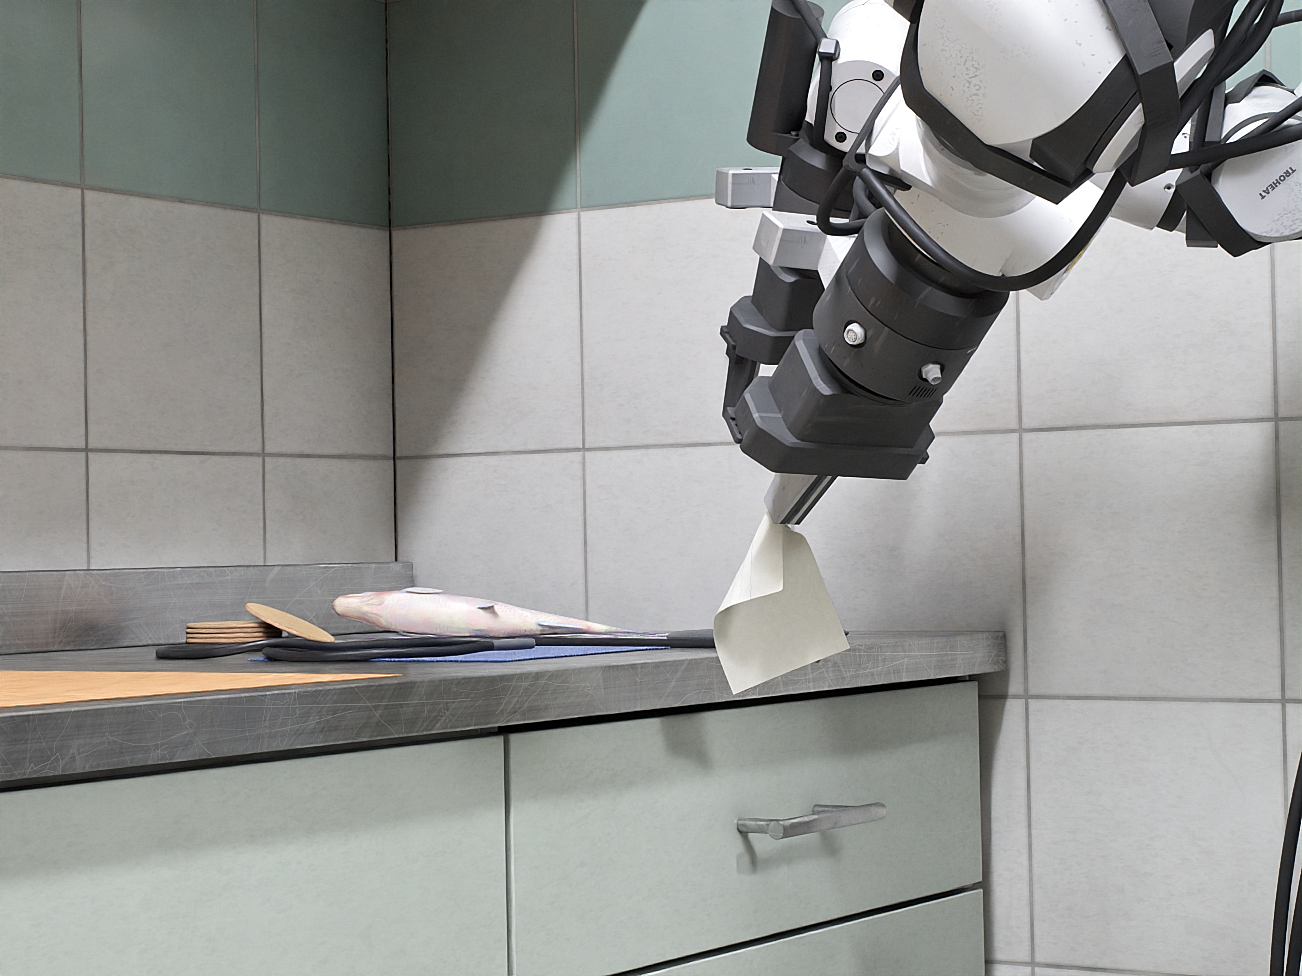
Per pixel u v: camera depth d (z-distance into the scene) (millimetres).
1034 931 2063
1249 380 1973
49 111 2069
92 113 2106
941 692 2000
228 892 1360
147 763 1299
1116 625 2027
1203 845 1989
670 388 2244
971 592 2092
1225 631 1981
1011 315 2076
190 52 2199
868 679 1885
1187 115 1219
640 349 2260
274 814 1390
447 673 1529
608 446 2277
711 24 2224
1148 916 2012
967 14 1175
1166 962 2004
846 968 1872
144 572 2098
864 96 1704
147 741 1298
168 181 2174
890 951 1925
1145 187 1731
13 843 1242
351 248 2360
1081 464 2044
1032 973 2064
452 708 1495
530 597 2319
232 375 2229
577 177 2297
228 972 1358
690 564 2232
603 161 2282
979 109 1196
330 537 2326
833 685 1844
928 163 1336
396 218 2401
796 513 1607
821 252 1569
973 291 1467
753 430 1534
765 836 1789
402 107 2398
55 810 1264
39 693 1379
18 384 2034
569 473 2298
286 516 2280
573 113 2299
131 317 2135
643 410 2258
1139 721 2017
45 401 2056
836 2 2161
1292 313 1956
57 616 2022
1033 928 2064
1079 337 2045
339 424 2340
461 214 2362
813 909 1837
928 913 1974
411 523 2390
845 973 1871
